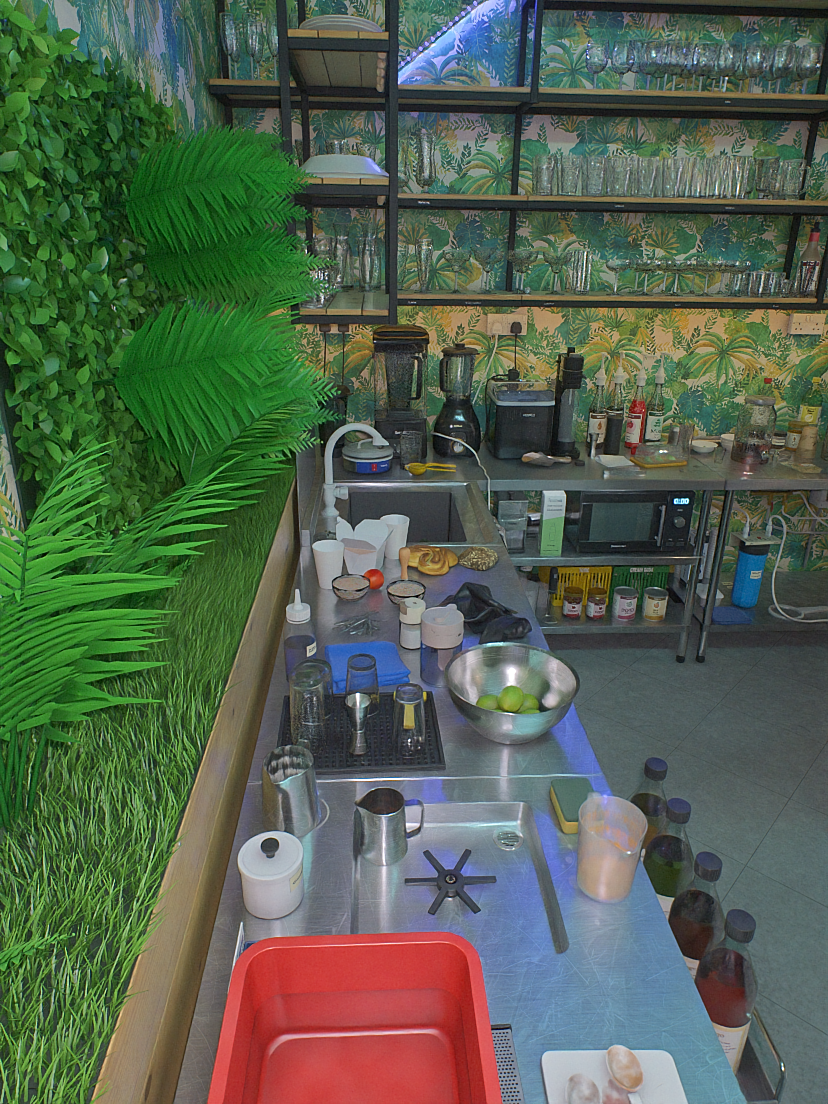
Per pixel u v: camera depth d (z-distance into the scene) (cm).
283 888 102.1
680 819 113.0
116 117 156.0
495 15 289.6
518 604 194.4
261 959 81.9
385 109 268.5
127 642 75.6
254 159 144.7
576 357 309.0
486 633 173.4
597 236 321.6
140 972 73.3
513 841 123.1
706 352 342.7
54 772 95.4
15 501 121.9
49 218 122.9
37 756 84.4
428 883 111.9
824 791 257.3
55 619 66.4
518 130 301.6
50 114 127.9
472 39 292.1
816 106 277.7
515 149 304.1
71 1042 64.4
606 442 330.6
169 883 88.3
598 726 290.1
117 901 78.6
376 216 314.2
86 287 141.5
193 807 100.2
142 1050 77.8
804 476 306.0
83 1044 63.5
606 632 326.4
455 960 83.1
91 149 143.0
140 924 75.7
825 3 284.8
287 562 211.4
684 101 274.8
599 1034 89.1
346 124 300.9
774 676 325.5
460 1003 83.1
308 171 216.2
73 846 85.6
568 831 118.8
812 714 299.5
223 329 137.3
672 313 335.4
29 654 70.1
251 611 141.2
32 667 77.1
